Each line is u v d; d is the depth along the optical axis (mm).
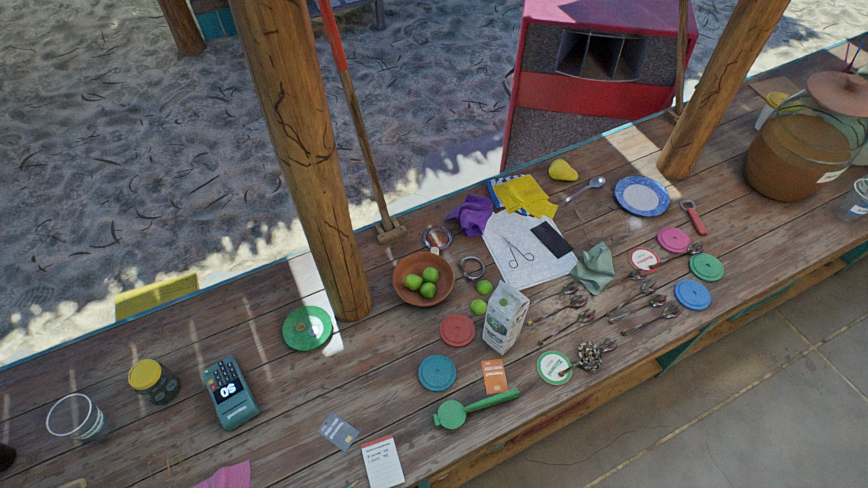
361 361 1263
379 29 3736
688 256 1451
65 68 3468
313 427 1167
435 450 1137
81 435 1083
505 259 1442
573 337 1301
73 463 1121
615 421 2050
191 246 2566
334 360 1264
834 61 2010
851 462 1957
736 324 2199
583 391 1234
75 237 2609
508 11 3896
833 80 1356
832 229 1509
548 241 1471
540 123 2291
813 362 2199
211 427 1167
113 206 2733
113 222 2666
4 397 1209
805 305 2366
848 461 1959
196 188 2804
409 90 3320
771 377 2159
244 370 1249
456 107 3217
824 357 2216
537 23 1899
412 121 3139
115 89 3330
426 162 2924
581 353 1275
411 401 1203
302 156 825
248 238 2595
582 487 1907
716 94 1369
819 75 1381
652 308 1351
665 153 1601
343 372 1246
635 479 1921
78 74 3426
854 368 2183
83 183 2832
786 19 3826
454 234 1500
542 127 2305
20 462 1122
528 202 1544
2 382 1231
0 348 2238
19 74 3426
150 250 2551
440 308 1351
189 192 2788
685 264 1435
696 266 1414
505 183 1585
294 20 655
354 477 1104
